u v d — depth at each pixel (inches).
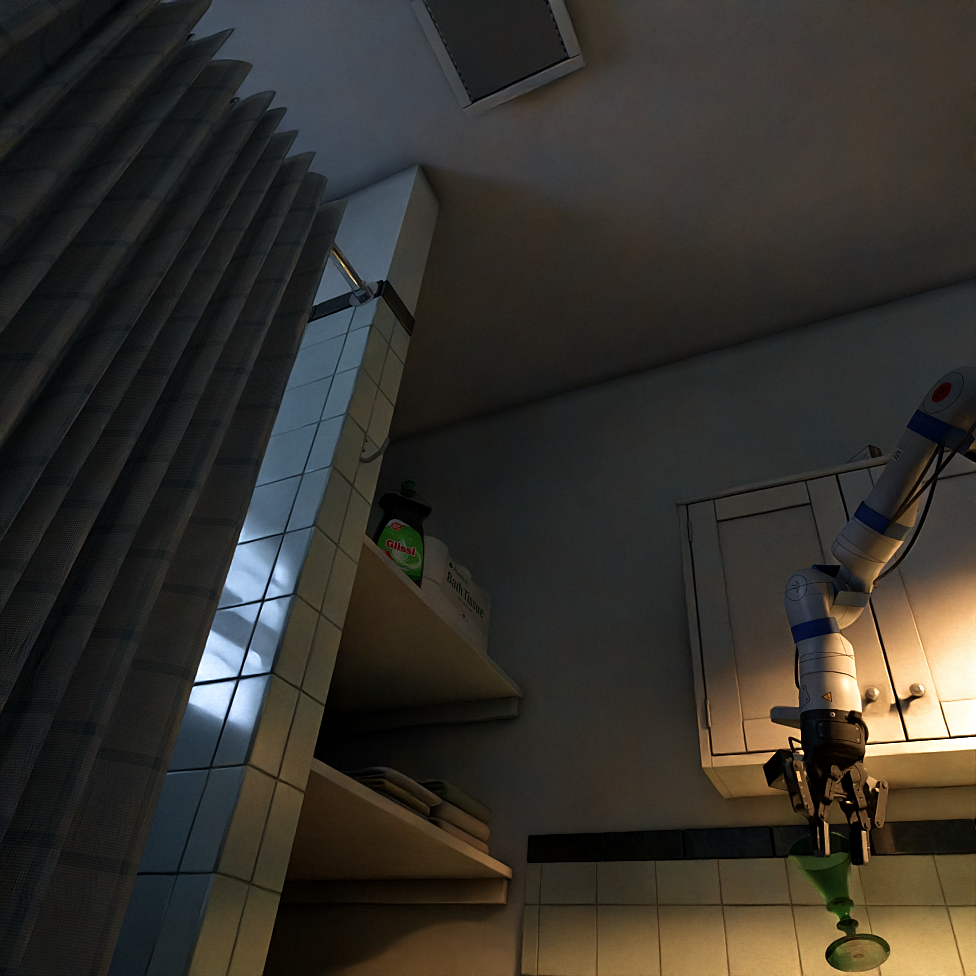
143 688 29.02
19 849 22.80
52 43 32.45
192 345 35.29
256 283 40.37
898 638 47.28
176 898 30.03
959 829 45.26
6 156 29.66
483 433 87.98
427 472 88.17
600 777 57.19
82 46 32.70
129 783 26.95
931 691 44.64
